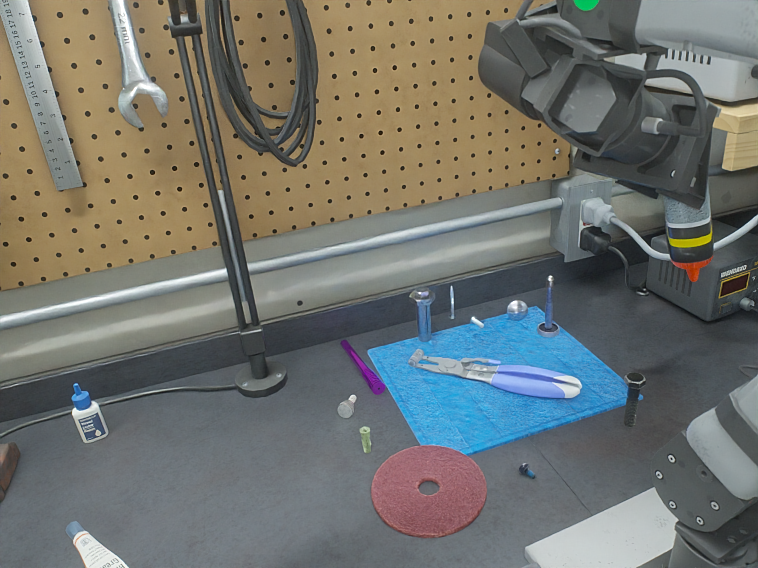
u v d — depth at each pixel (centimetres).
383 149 78.1
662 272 87.8
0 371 76.6
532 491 60.1
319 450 68.1
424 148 79.8
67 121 65.3
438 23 73.6
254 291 83.3
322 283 86.0
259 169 74.1
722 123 65.3
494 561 53.4
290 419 73.4
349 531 57.8
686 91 71.2
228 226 70.8
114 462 69.1
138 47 62.4
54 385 77.7
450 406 72.3
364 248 81.9
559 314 89.2
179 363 82.1
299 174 76.0
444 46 75.0
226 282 81.4
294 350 86.9
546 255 96.5
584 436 66.3
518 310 87.0
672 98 47.1
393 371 79.6
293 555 55.8
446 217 87.9
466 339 84.8
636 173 48.9
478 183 84.5
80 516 62.1
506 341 83.4
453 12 73.6
